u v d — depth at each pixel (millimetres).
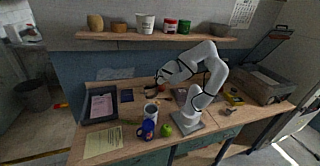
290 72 1263
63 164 1362
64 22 778
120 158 662
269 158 1673
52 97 2153
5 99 1626
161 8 923
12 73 1759
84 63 942
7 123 1626
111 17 848
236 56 1460
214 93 616
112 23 751
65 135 1629
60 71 915
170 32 883
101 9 807
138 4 861
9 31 1643
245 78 1265
